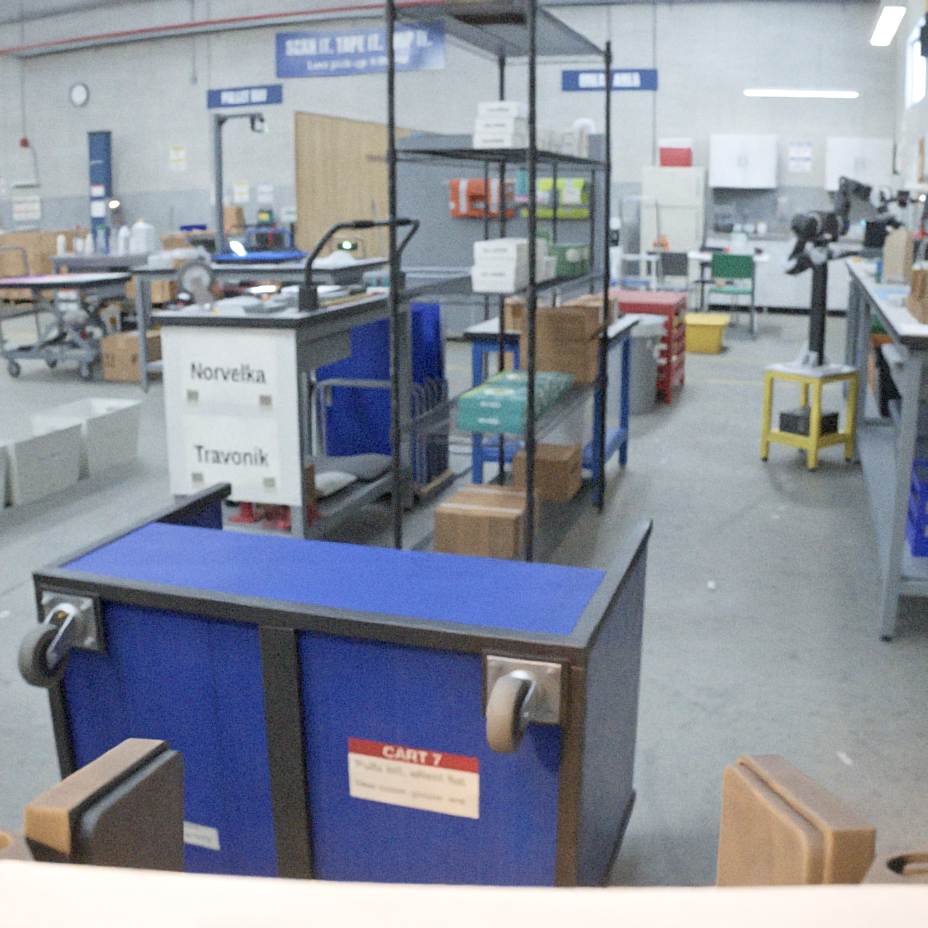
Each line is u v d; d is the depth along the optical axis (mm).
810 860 103
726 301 12127
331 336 3646
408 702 1504
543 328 3998
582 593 1581
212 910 64
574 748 1419
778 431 5170
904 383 2881
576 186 8704
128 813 117
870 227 9933
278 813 1608
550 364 4024
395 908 67
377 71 13381
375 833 1577
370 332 4456
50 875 72
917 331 2829
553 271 3688
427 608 1526
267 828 1643
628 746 1928
